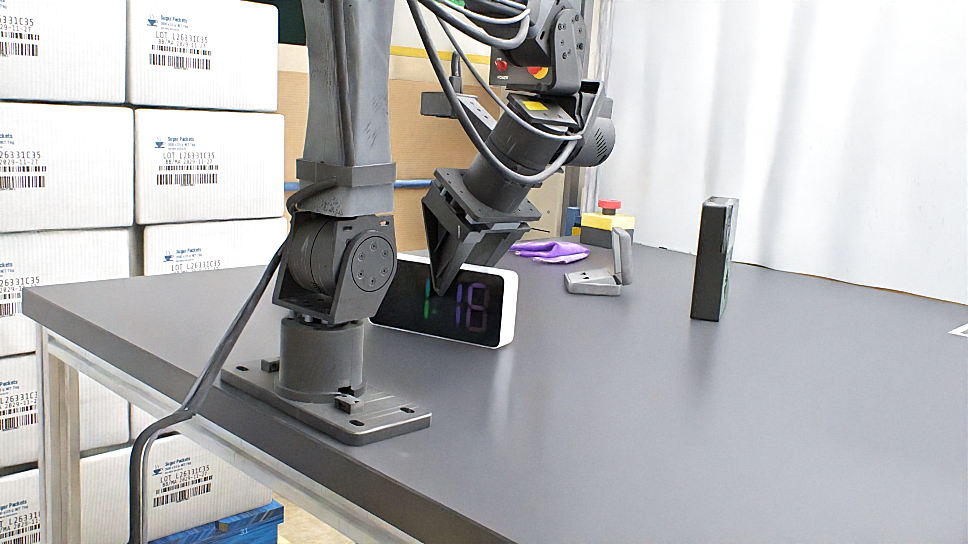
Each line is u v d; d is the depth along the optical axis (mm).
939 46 1302
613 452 661
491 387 791
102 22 1486
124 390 893
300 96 2484
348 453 628
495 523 539
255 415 704
